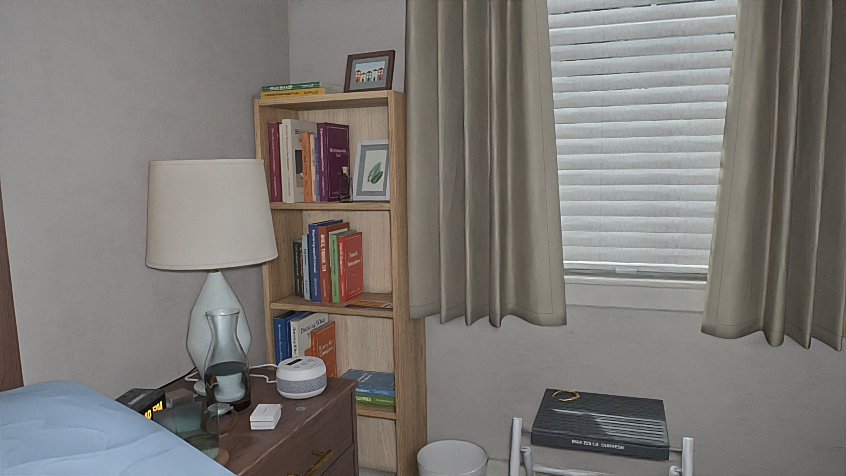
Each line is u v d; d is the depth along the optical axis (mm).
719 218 1416
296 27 1857
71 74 1138
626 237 1633
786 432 1539
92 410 599
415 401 1755
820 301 1389
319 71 1851
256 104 1670
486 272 1678
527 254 1583
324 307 1688
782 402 1533
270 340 1761
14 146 1033
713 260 1436
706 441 1610
